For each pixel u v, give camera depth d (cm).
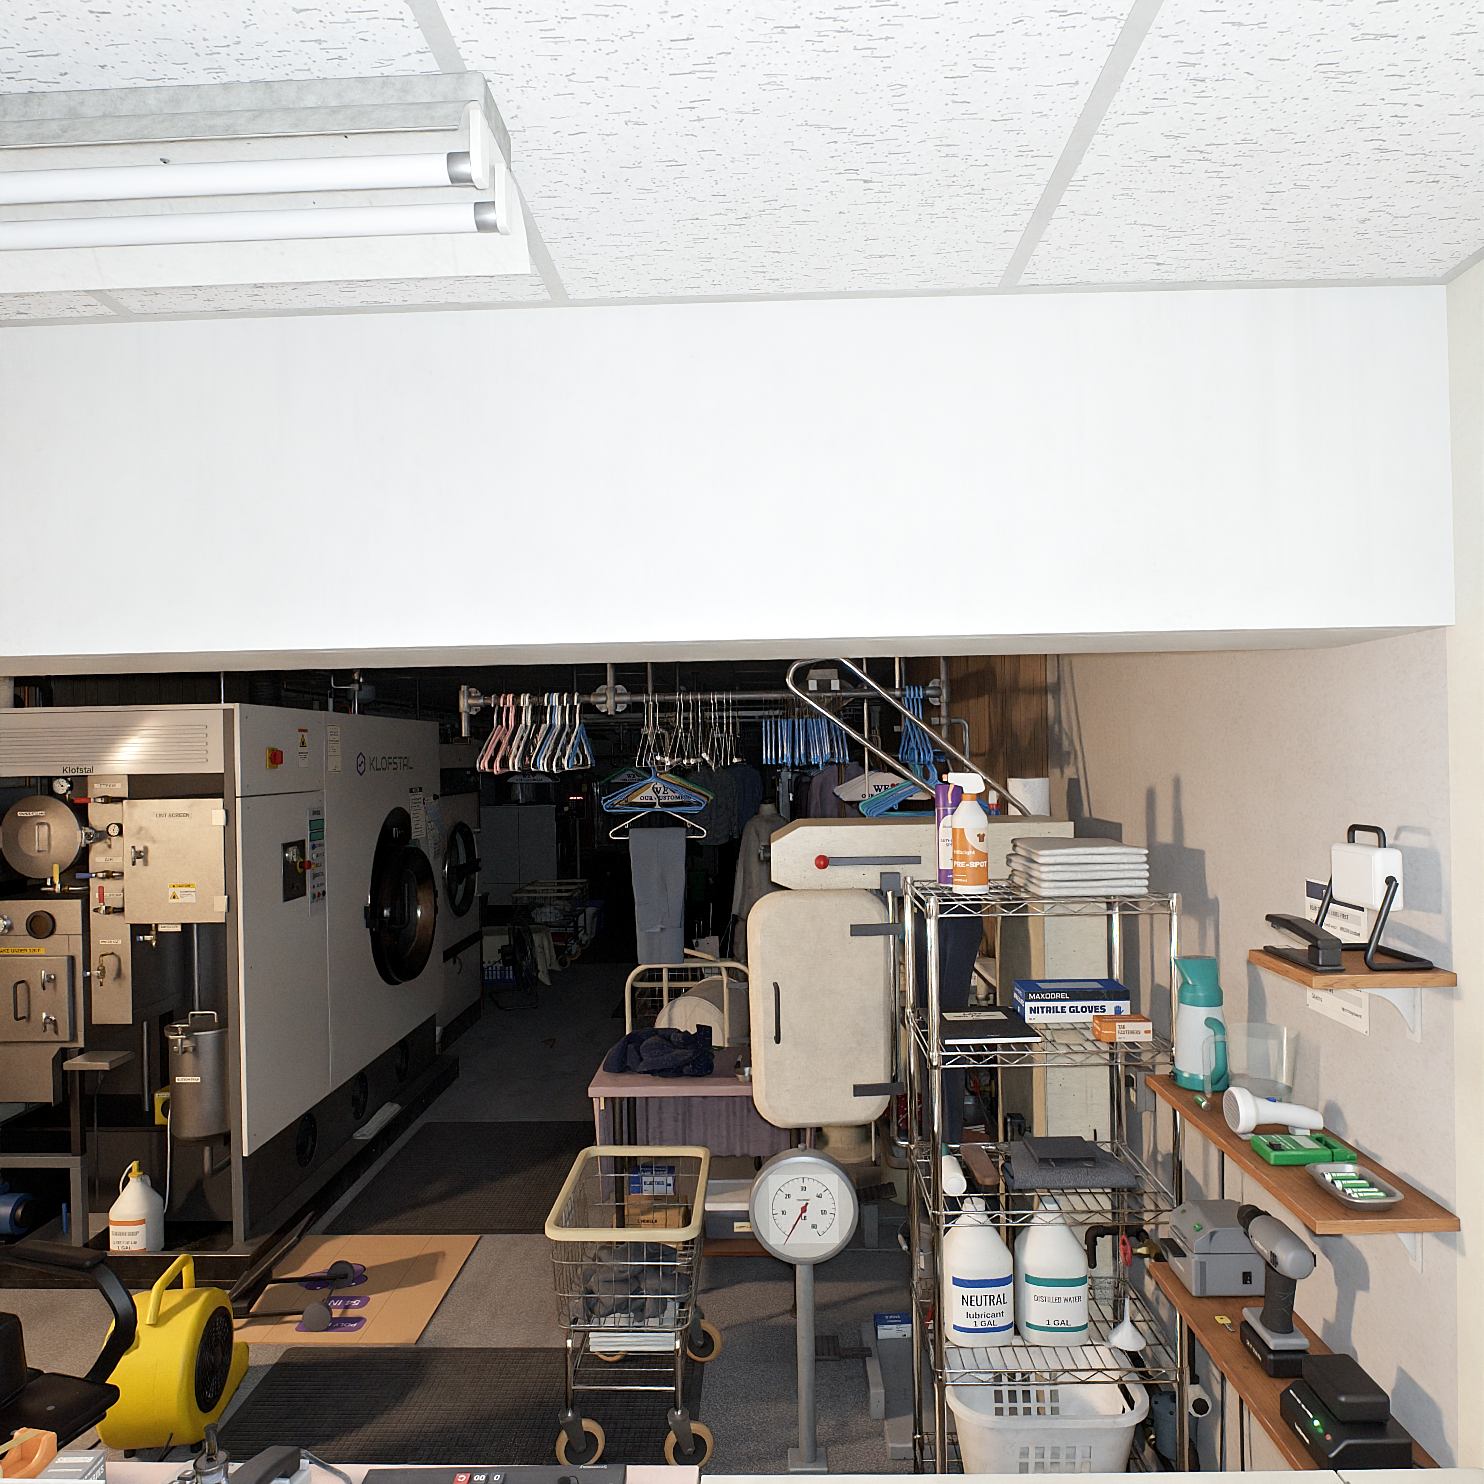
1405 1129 154.1
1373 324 141.3
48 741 371.6
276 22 87.0
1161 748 249.6
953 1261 228.8
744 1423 282.7
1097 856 223.8
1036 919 273.6
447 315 144.5
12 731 371.2
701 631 143.4
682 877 442.8
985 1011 247.5
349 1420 285.4
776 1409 288.5
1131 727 270.3
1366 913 163.2
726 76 95.3
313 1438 277.9
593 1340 278.1
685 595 143.5
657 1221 340.8
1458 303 138.6
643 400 143.7
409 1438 277.5
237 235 103.4
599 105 99.4
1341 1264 172.3
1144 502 142.0
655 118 101.5
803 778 1158.5
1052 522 142.3
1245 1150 167.5
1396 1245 156.6
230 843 369.7
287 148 98.4
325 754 440.9
